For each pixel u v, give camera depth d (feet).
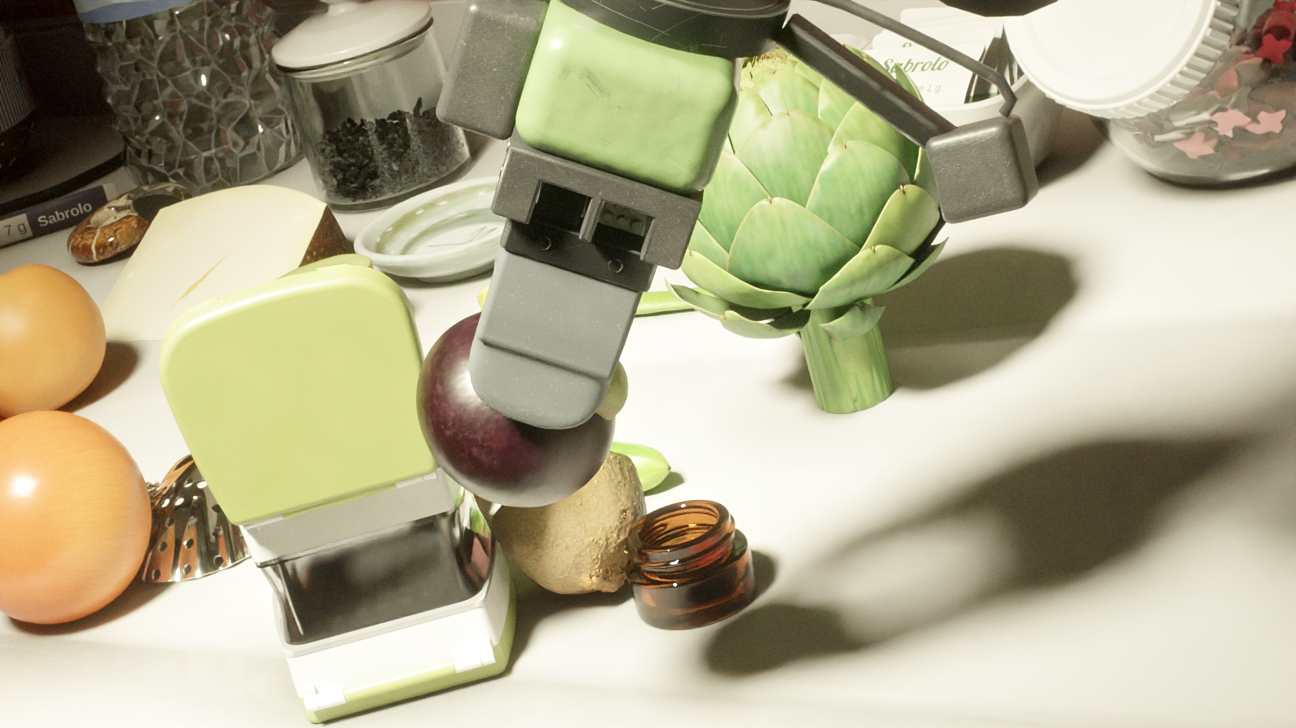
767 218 3.139
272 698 3.080
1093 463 3.081
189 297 4.316
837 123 3.158
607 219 2.631
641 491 3.086
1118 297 3.477
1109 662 2.686
